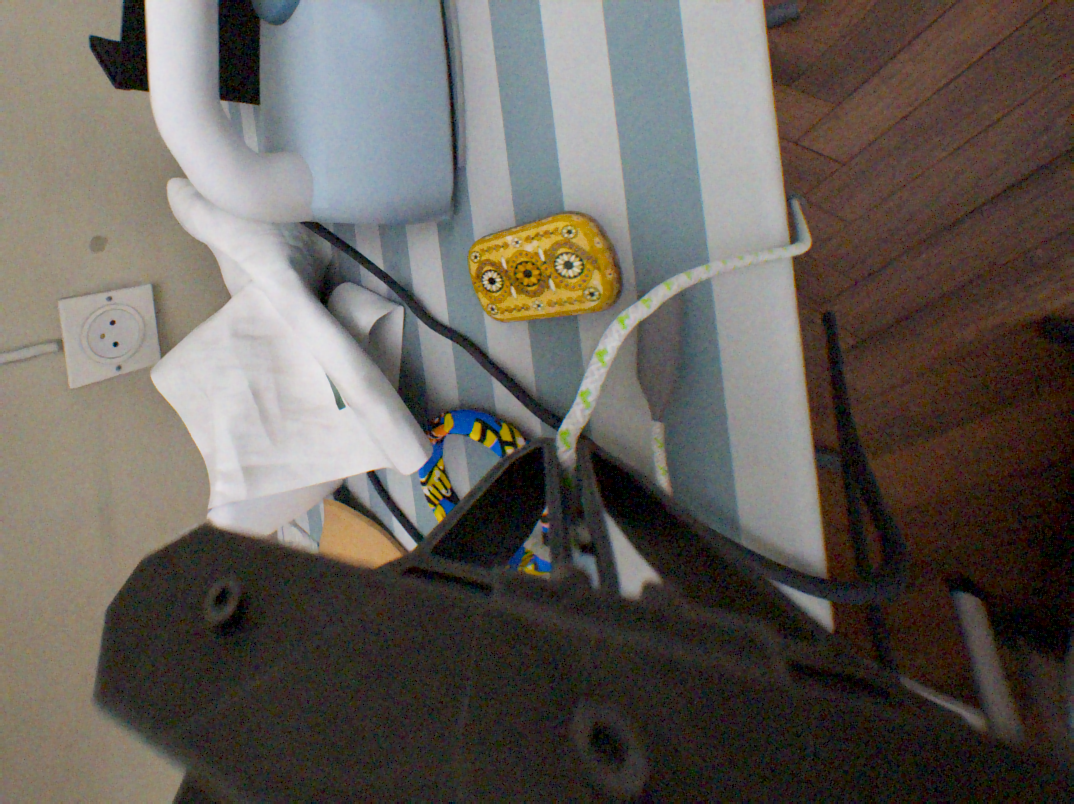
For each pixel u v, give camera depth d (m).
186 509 0.426
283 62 0.207
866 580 0.132
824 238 0.667
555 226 0.167
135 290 0.401
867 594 0.129
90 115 0.395
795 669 0.052
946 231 0.581
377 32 0.185
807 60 0.661
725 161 0.141
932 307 0.596
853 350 0.656
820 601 0.136
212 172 0.172
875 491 0.170
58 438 0.360
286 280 0.239
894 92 0.602
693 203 0.148
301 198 0.197
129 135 0.416
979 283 0.566
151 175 0.427
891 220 0.615
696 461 0.156
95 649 0.366
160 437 0.415
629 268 0.165
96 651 0.367
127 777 0.375
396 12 0.188
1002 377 0.560
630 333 0.168
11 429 0.340
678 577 0.075
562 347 0.189
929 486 0.615
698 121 0.145
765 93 0.134
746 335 0.142
